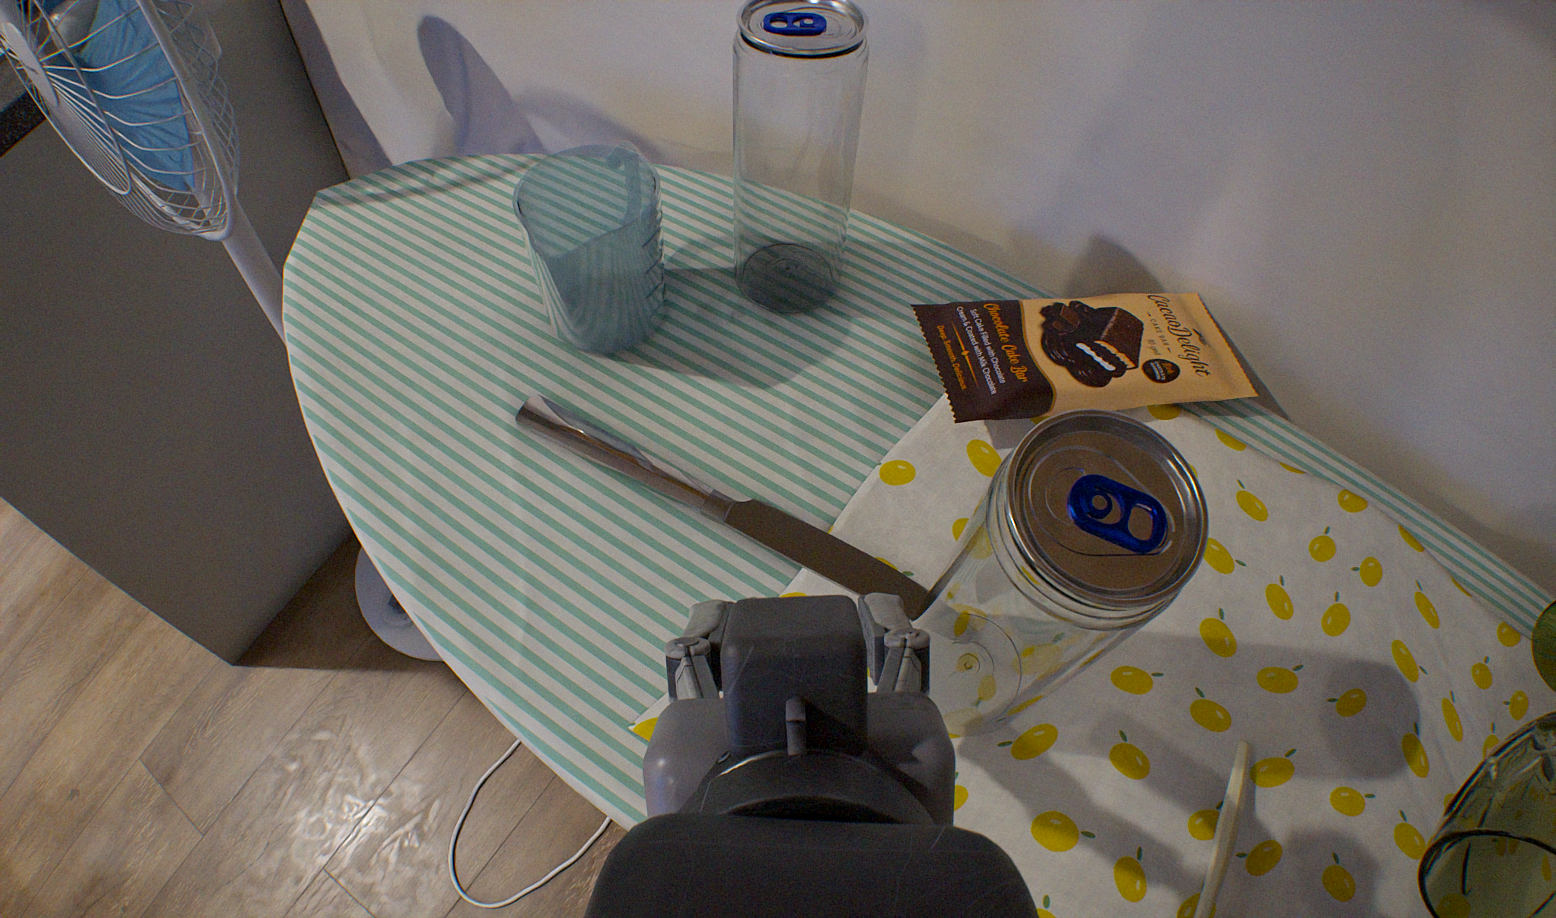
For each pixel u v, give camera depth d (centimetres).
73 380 75.8
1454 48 25.5
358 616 126.8
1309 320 40.5
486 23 61.4
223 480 103.6
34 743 111.5
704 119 57.1
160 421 89.7
